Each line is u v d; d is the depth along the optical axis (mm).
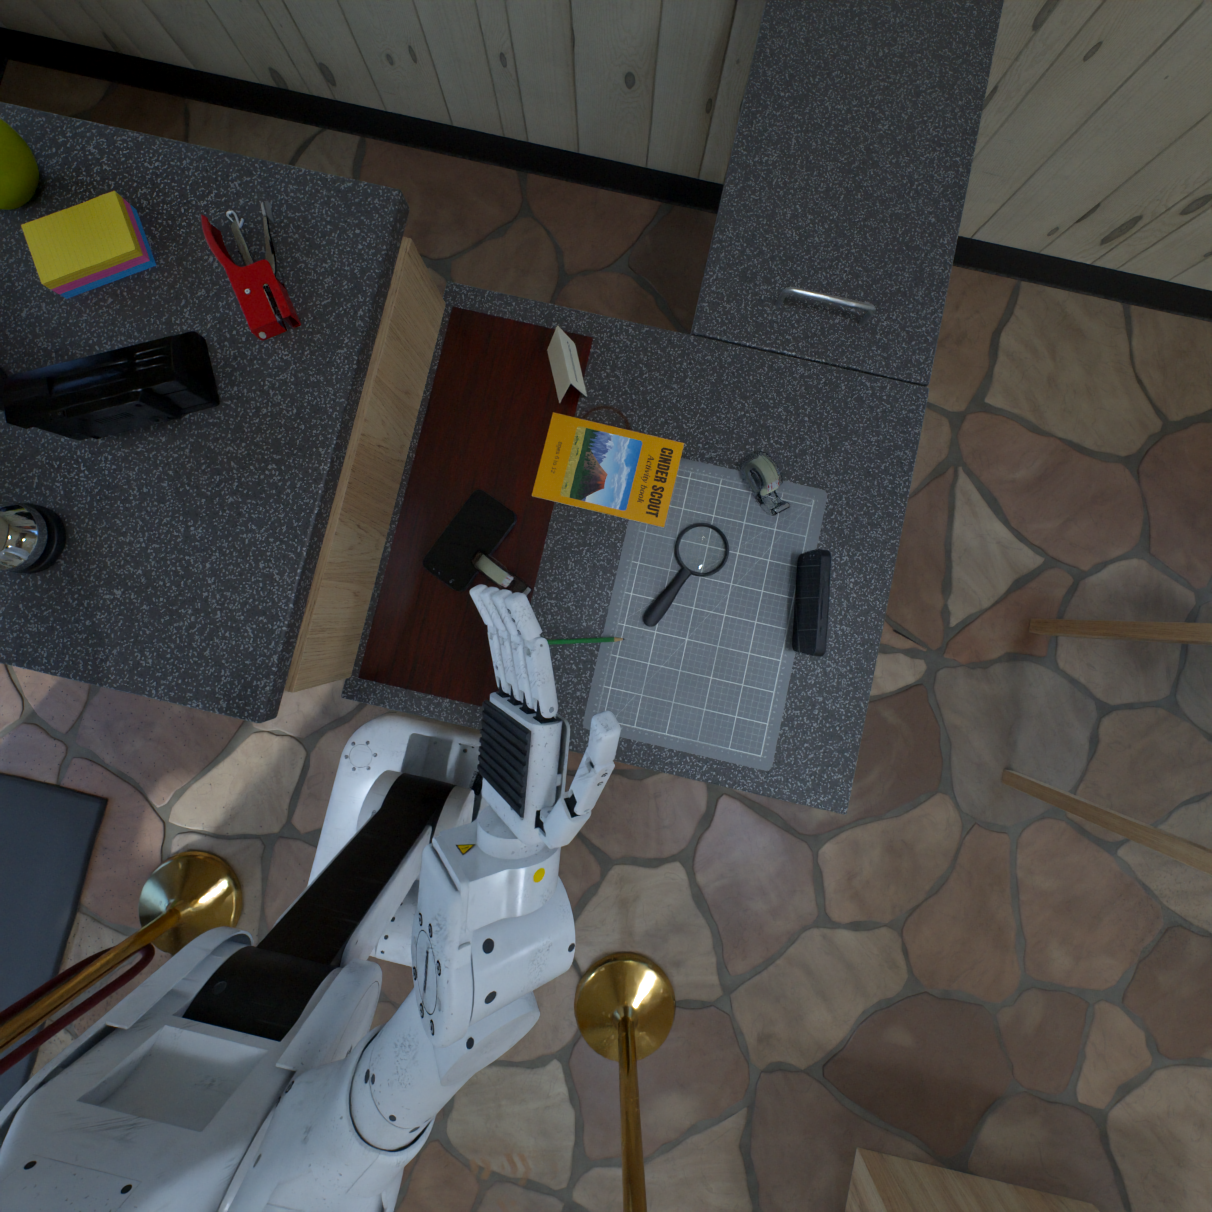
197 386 530
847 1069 1391
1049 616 1465
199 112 1552
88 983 1106
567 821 261
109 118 1551
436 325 717
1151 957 1409
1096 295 1517
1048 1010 1401
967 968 1407
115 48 1446
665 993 1375
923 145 746
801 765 694
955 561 1474
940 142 746
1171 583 1471
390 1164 344
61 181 574
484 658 701
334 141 1547
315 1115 370
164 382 496
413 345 665
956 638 1461
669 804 1433
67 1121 361
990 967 1407
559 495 711
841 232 738
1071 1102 1390
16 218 571
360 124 1509
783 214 740
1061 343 1512
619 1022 1323
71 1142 349
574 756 1440
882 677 1454
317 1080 397
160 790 1433
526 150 1468
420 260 633
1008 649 1459
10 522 507
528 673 297
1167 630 1104
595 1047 1367
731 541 709
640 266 1525
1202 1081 1390
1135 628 1170
